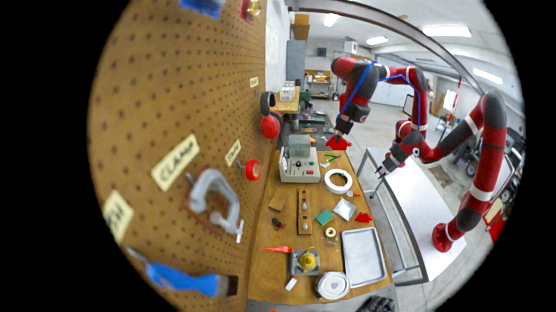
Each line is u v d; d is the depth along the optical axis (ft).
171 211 0.278
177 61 0.324
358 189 2.294
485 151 0.351
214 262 0.401
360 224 1.628
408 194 1.952
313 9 3.953
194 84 0.481
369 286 0.682
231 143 0.954
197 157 0.538
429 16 2.908
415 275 1.309
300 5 3.911
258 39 1.293
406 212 1.601
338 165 2.935
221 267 0.435
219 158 0.768
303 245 1.359
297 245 1.355
